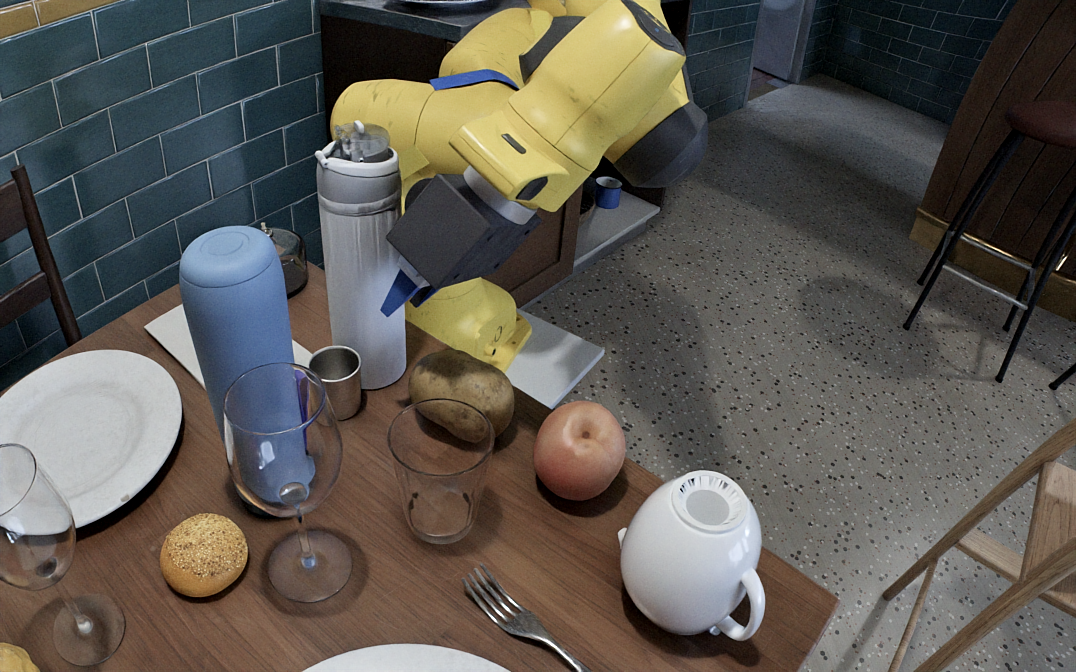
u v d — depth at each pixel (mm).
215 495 646
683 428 1765
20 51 1000
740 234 2436
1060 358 2030
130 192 1346
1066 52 1865
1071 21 1832
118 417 699
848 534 1530
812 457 1698
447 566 599
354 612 568
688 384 1876
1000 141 2078
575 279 2193
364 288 655
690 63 2765
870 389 1881
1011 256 2125
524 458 681
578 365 1025
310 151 1648
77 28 1054
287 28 1398
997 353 2034
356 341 698
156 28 1174
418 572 595
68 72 1093
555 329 1080
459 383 648
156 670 523
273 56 1418
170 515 629
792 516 1572
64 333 1124
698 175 2755
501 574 594
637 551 512
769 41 3802
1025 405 1852
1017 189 2115
